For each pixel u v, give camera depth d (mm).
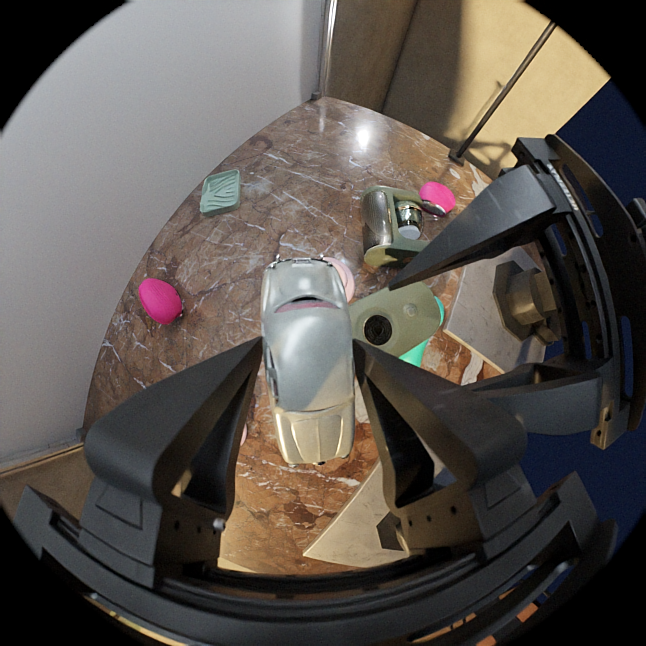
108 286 287
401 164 442
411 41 609
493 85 635
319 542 275
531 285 310
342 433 87
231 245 371
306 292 83
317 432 82
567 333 57
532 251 451
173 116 202
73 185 118
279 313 76
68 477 196
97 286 258
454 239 61
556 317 342
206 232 371
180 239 365
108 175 170
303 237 384
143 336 328
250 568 253
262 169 406
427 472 56
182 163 305
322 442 84
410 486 54
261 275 366
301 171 411
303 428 81
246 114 347
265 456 317
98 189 168
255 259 370
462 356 373
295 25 170
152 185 273
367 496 302
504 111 795
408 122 1505
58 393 190
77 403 250
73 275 191
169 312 281
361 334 225
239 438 64
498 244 78
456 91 904
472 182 465
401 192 330
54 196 95
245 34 137
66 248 157
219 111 279
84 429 265
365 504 298
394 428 67
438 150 475
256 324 352
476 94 818
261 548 272
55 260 143
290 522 294
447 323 368
